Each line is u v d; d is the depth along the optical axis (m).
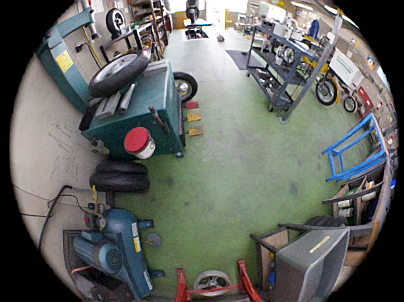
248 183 0.898
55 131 0.316
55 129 0.315
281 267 0.272
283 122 1.141
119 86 0.407
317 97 1.348
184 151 1.022
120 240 0.424
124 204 0.821
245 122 1.141
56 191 0.271
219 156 0.999
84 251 0.196
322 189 0.808
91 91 0.365
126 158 0.900
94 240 0.274
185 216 0.803
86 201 0.513
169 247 0.690
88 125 0.476
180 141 0.873
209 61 1.696
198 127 0.947
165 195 0.869
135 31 0.605
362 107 1.151
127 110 0.511
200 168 0.959
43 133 0.212
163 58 1.843
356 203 0.315
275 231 0.617
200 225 0.773
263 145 1.034
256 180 0.905
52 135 0.291
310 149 1.005
